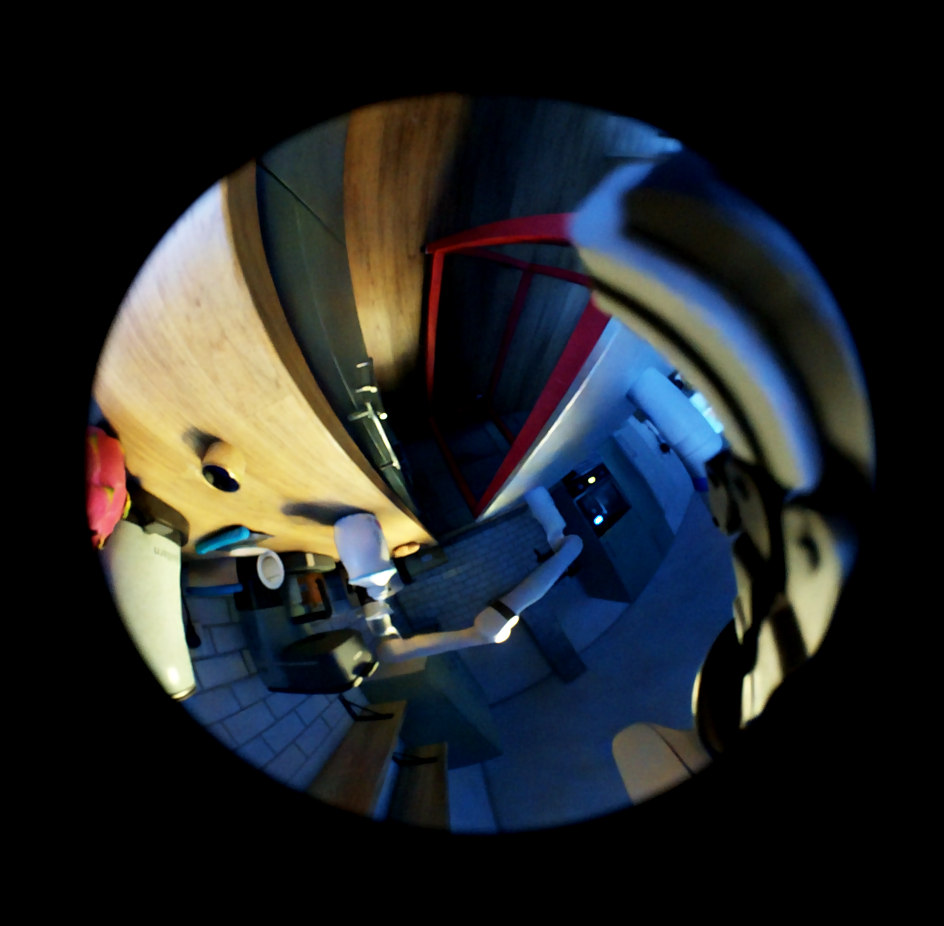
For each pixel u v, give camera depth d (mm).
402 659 275
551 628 1031
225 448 53
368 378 539
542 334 1077
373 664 209
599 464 1466
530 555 1599
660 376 214
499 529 1709
